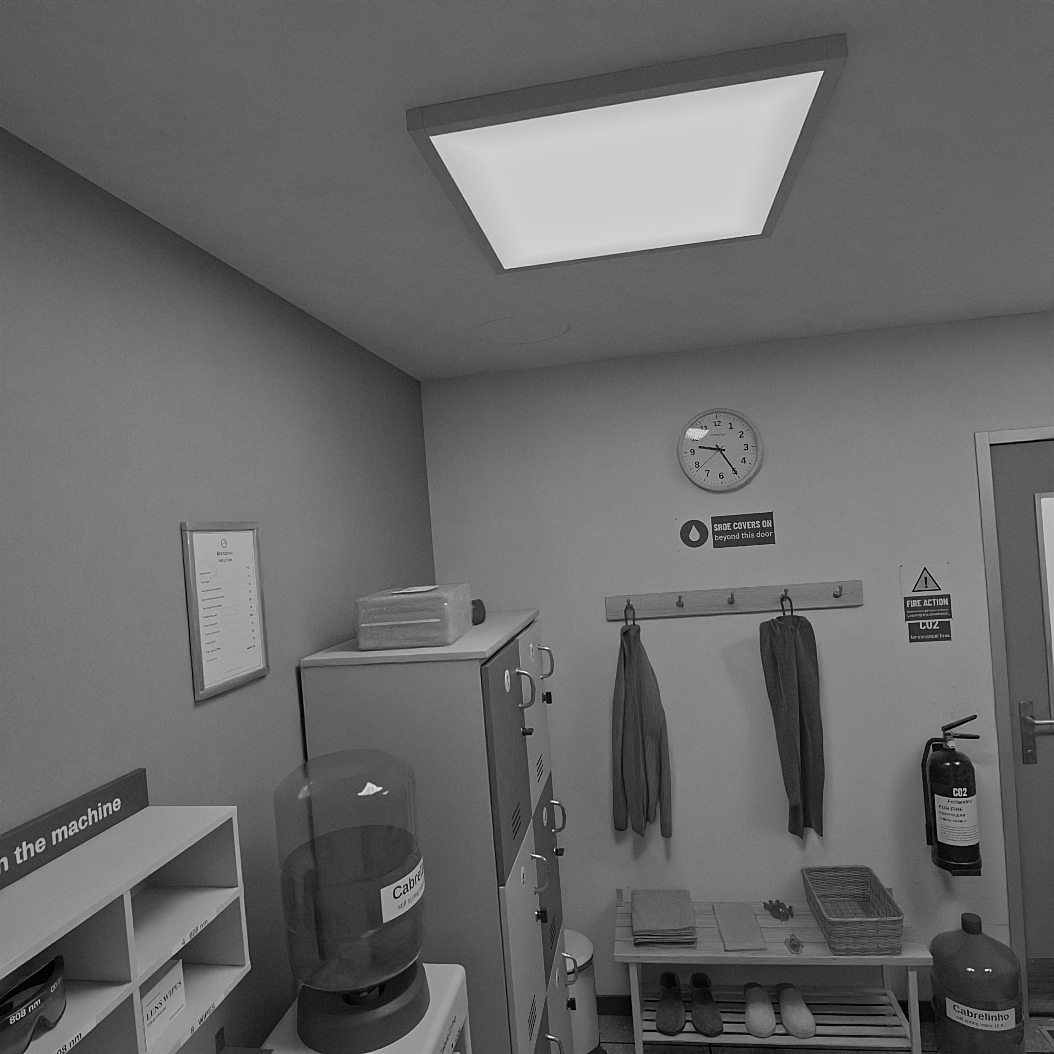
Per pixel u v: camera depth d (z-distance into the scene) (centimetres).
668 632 262.8
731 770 259.5
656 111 100.9
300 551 172.0
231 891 107.9
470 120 99.3
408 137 107.9
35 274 100.3
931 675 248.0
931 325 247.1
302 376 180.0
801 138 110.8
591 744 267.8
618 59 93.3
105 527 110.2
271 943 145.7
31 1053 73.9
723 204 133.2
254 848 142.7
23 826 90.3
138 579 116.5
